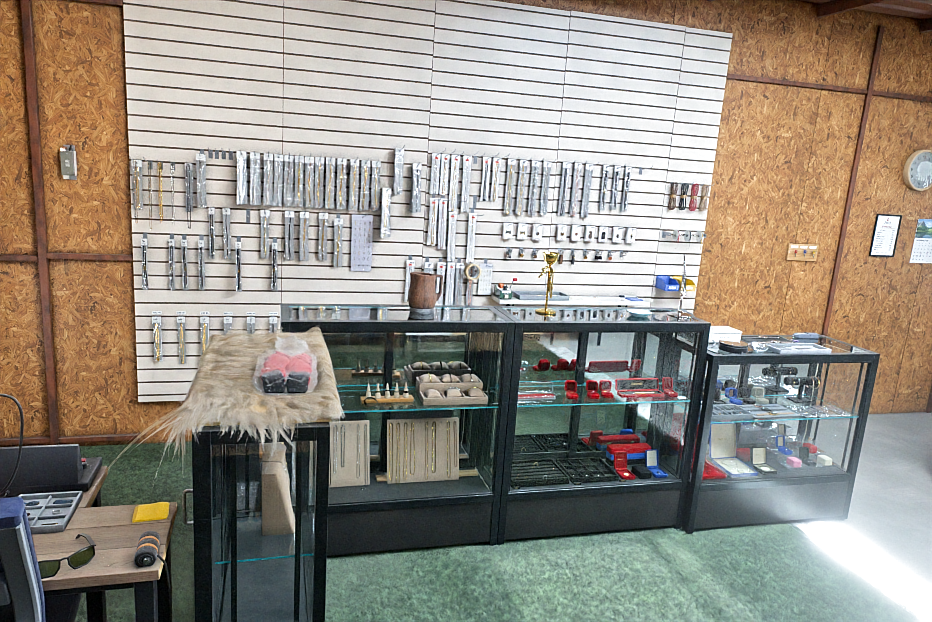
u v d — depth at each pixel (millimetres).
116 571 1713
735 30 4522
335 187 4025
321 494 1887
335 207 4038
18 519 1452
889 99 4960
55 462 2040
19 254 3704
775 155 4812
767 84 4672
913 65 4949
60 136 3632
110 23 3578
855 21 4744
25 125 3579
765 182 4839
